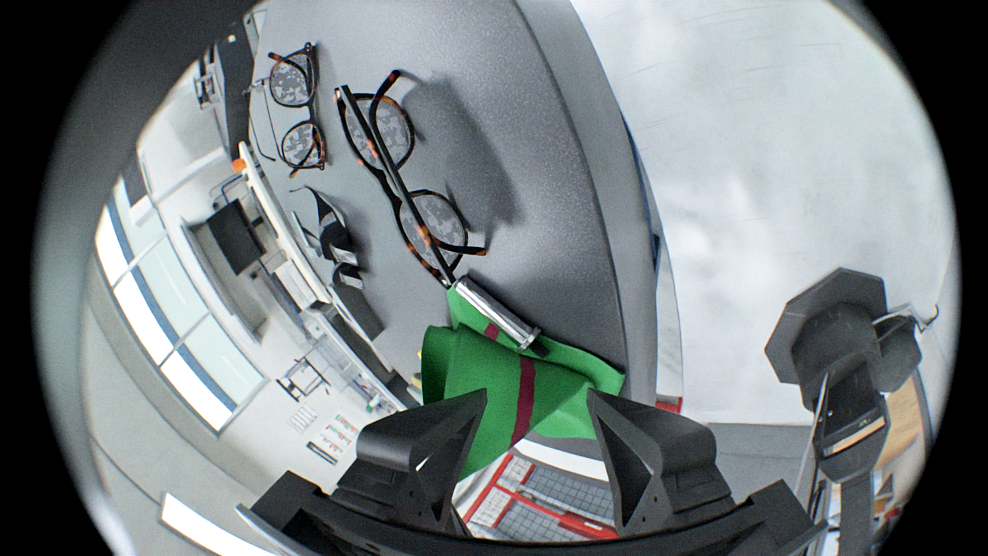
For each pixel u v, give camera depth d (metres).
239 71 0.536
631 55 0.154
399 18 0.093
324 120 0.187
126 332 0.593
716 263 0.225
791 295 0.174
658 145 0.196
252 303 1.606
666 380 1.319
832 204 0.099
